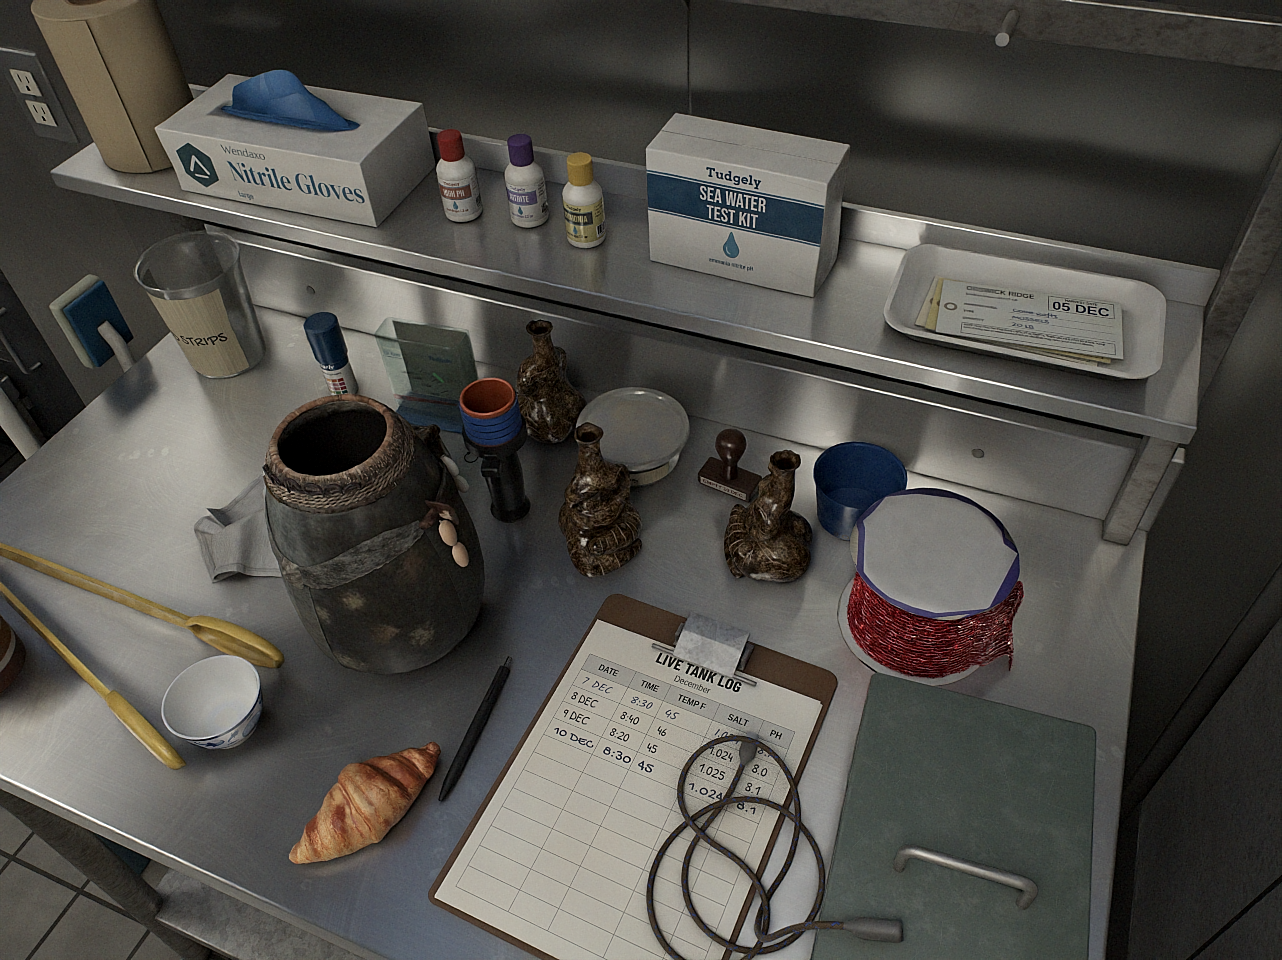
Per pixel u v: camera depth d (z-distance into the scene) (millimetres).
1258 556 1047
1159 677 1237
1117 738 831
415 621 827
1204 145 786
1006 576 821
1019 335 755
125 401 1167
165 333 1491
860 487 1026
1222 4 715
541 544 997
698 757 829
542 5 922
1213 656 1175
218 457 1098
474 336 1159
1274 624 1102
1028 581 943
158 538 1022
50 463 1102
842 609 928
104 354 1209
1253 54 642
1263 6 707
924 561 834
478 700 880
